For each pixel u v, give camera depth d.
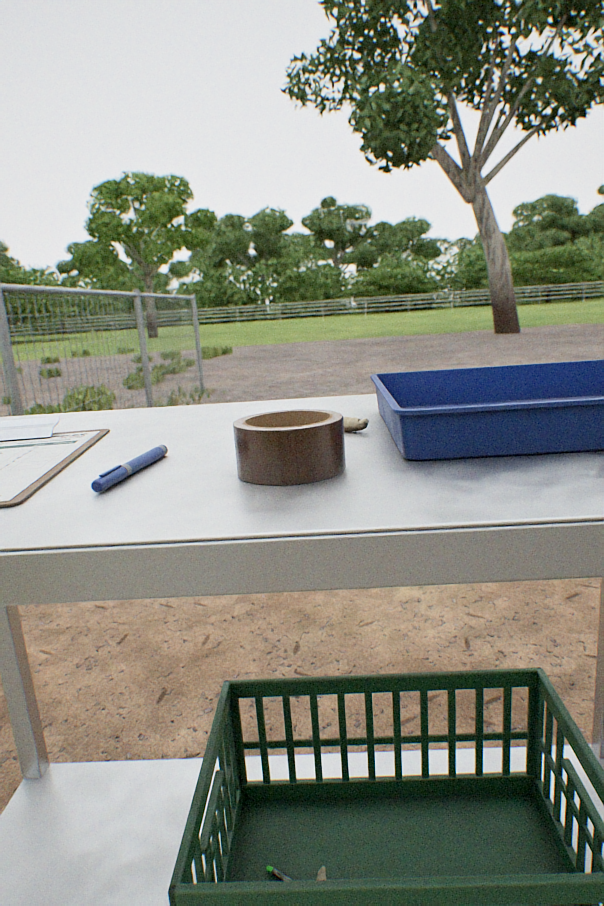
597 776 0.721
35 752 1.089
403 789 0.985
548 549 0.400
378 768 1.071
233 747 0.963
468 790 0.982
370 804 0.981
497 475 0.495
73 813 1.018
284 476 0.502
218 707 0.889
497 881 0.597
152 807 1.020
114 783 1.078
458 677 0.931
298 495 0.478
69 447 0.701
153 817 0.999
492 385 0.811
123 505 0.483
